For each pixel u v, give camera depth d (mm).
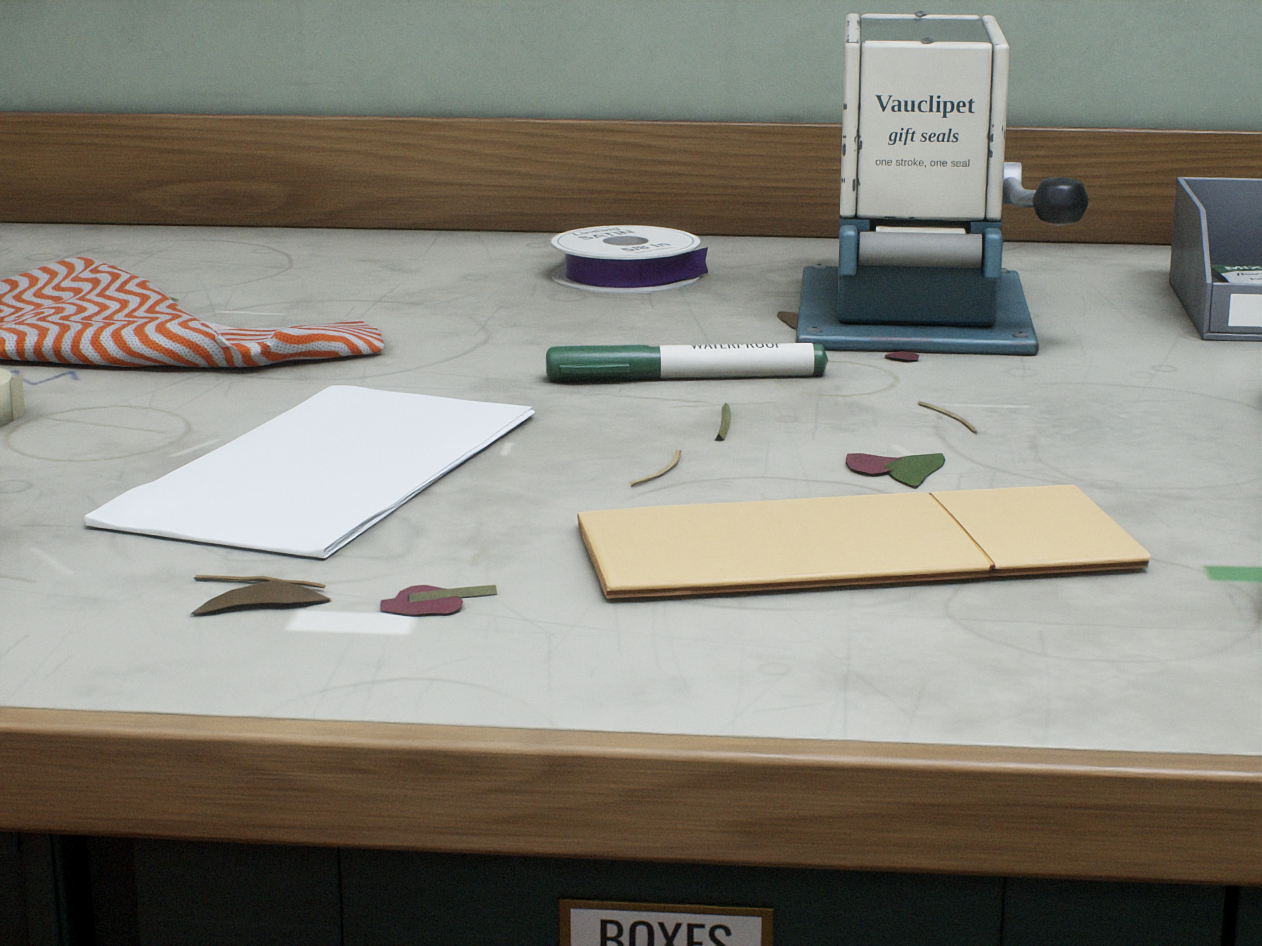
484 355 1126
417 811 701
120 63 1404
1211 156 1349
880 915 733
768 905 736
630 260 1253
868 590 817
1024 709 717
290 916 754
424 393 1062
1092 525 861
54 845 754
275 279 1284
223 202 1416
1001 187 1124
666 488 928
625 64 1375
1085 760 681
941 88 1111
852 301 1148
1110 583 824
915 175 1125
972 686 735
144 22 1395
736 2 1358
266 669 748
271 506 894
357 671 747
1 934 767
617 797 693
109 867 775
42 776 710
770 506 882
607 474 945
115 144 1411
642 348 1077
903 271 1140
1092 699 725
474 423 1002
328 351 1109
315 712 715
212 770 704
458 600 804
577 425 1012
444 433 989
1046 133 1355
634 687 734
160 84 1406
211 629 782
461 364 1110
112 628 783
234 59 1397
